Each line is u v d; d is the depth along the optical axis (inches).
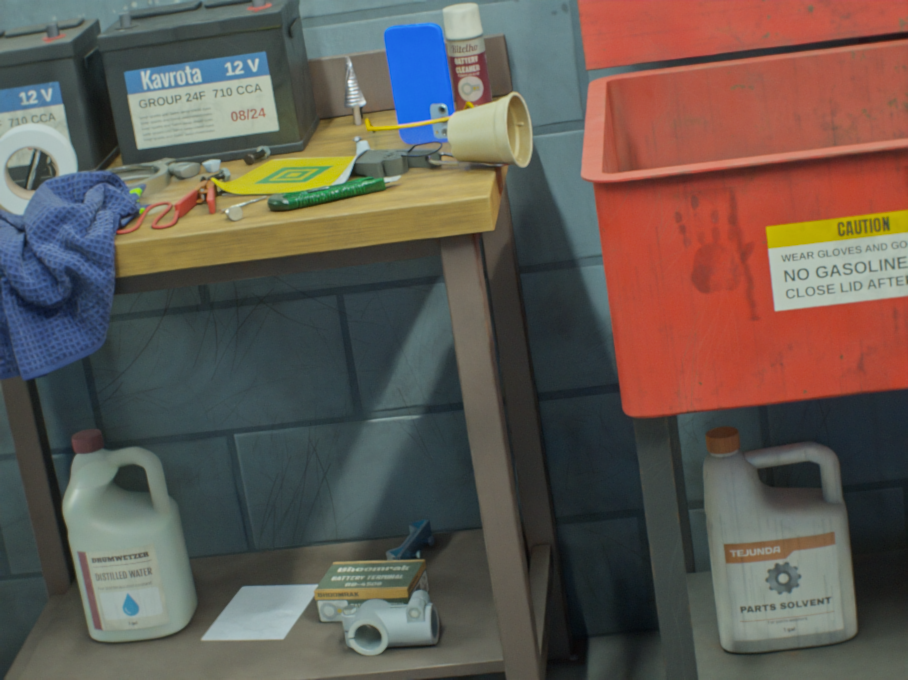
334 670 119.22
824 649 115.06
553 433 134.02
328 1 126.73
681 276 100.37
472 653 118.74
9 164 122.15
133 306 133.51
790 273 99.91
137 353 134.43
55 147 114.91
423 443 134.81
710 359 101.50
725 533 113.73
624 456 134.14
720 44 119.21
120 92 120.40
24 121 121.30
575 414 133.53
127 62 119.84
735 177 98.73
